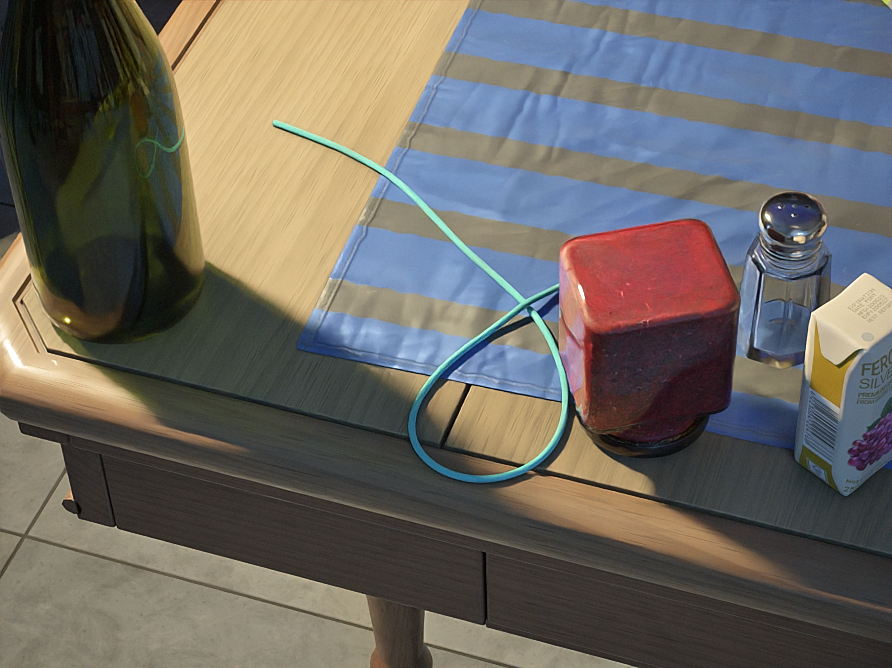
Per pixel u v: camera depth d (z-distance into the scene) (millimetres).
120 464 1195
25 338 1127
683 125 1227
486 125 1232
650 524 1030
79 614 1953
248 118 1244
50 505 2043
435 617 1939
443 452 1065
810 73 1255
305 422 1081
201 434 1084
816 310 979
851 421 995
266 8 1314
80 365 1113
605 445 1055
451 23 1299
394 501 1061
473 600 1172
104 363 1115
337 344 1117
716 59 1266
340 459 1066
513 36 1287
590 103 1243
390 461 1062
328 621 1940
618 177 1198
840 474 1022
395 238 1170
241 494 1176
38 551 2005
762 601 1019
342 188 1200
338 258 1161
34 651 1927
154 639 1932
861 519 1028
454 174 1204
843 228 1165
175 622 1944
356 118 1241
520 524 1043
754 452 1059
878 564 1009
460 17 1302
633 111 1237
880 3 1298
